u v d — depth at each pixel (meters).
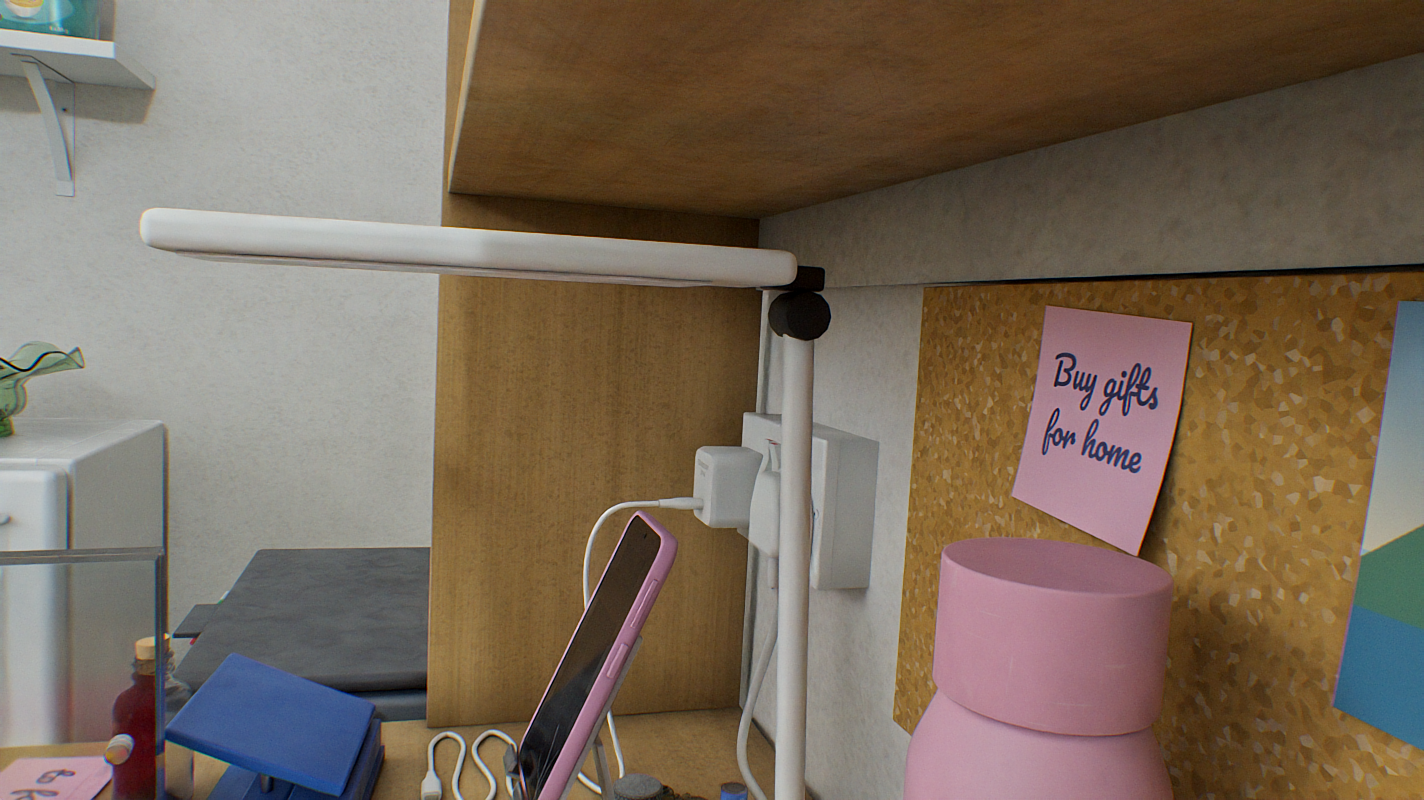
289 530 1.544
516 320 0.659
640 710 0.712
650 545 0.492
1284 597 0.263
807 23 0.239
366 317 1.550
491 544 0.668
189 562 1.503
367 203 1.534
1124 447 0.322
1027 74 0.274
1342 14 0.209
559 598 0.686
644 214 0.679
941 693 0.266
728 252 0.350
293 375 1.525
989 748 0.242
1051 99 0.301
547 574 0.682
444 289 0.643
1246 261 0.282
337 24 1.496
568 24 0.250
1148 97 0.291
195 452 1.492
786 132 0.378
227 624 0.777
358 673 0.692
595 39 0.263
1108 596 0.230
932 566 0.447
